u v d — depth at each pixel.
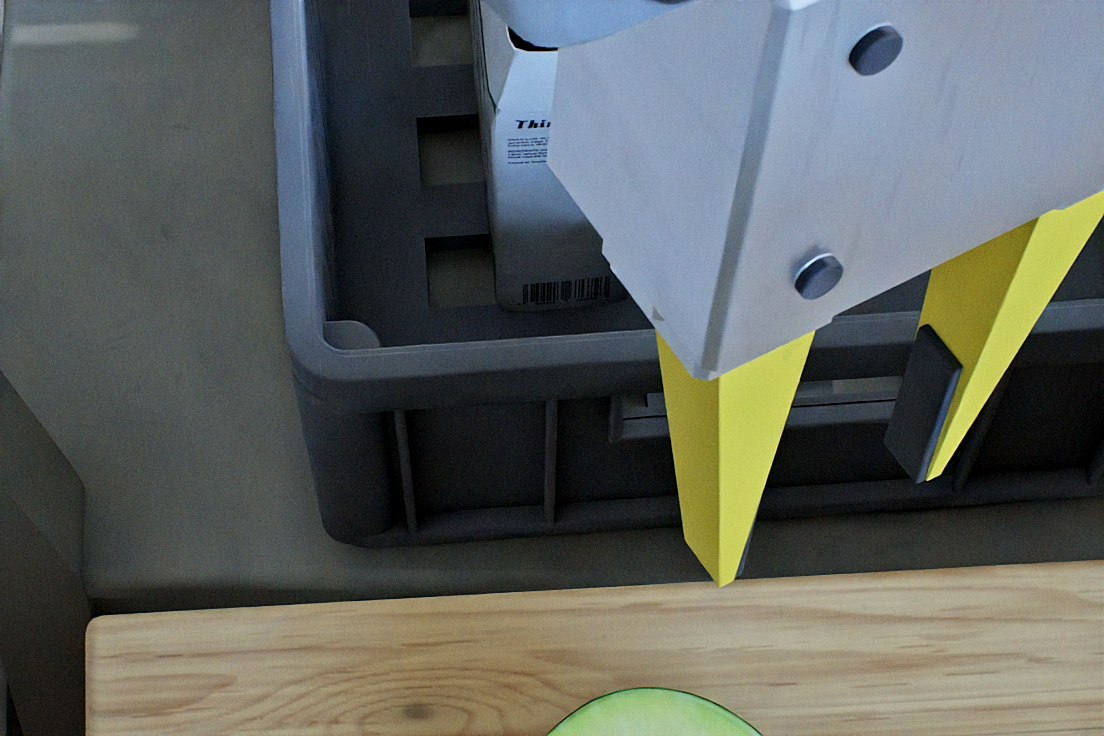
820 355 0.808
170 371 0.970
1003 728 0.635
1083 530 0.953
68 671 1.036
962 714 0.636
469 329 0.964
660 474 0.911
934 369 0.428
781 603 0.645
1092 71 0.337
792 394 0.390
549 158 0.358
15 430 0.869
